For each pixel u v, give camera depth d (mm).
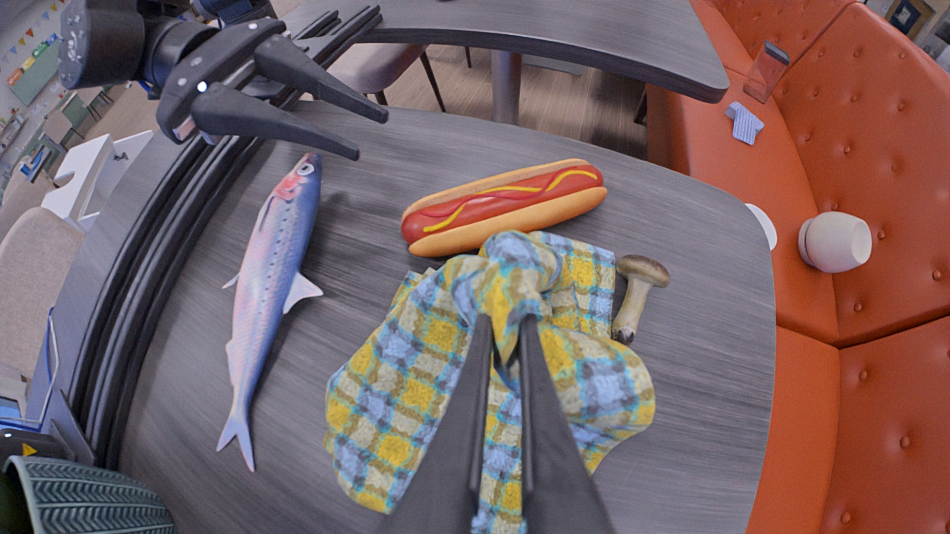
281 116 158
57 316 218
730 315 184
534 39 355
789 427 366
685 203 226
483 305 97
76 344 198
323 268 219
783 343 437
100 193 1054
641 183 236
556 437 52
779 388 402
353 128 285
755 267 198
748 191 588
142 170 318
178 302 214
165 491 142
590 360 97
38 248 314
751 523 305
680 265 203
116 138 2016
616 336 173
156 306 204
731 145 654
